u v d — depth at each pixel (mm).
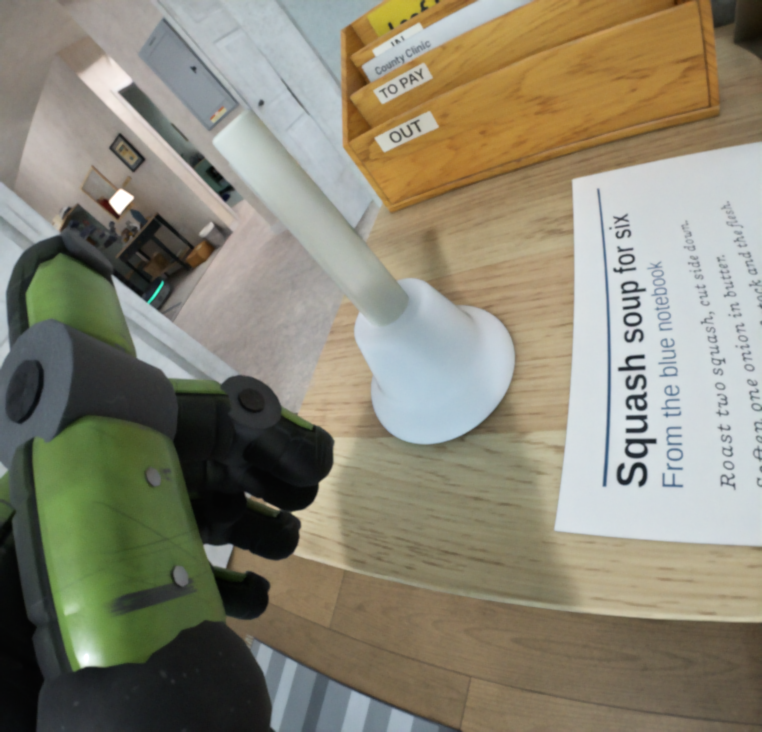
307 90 409
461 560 139
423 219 299
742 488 96
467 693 702
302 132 1953
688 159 178
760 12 182
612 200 196
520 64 202
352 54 302
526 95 218
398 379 165
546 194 233
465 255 243
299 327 2004
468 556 138
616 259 173
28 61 2257
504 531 137
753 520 89
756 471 95
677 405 123
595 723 543
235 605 88
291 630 1026
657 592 96
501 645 731
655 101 192
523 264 210
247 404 75
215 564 1269
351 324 270
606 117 213
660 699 509
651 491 113
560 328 173
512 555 130
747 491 94
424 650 810
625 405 135
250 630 1099
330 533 180
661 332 141
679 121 196
